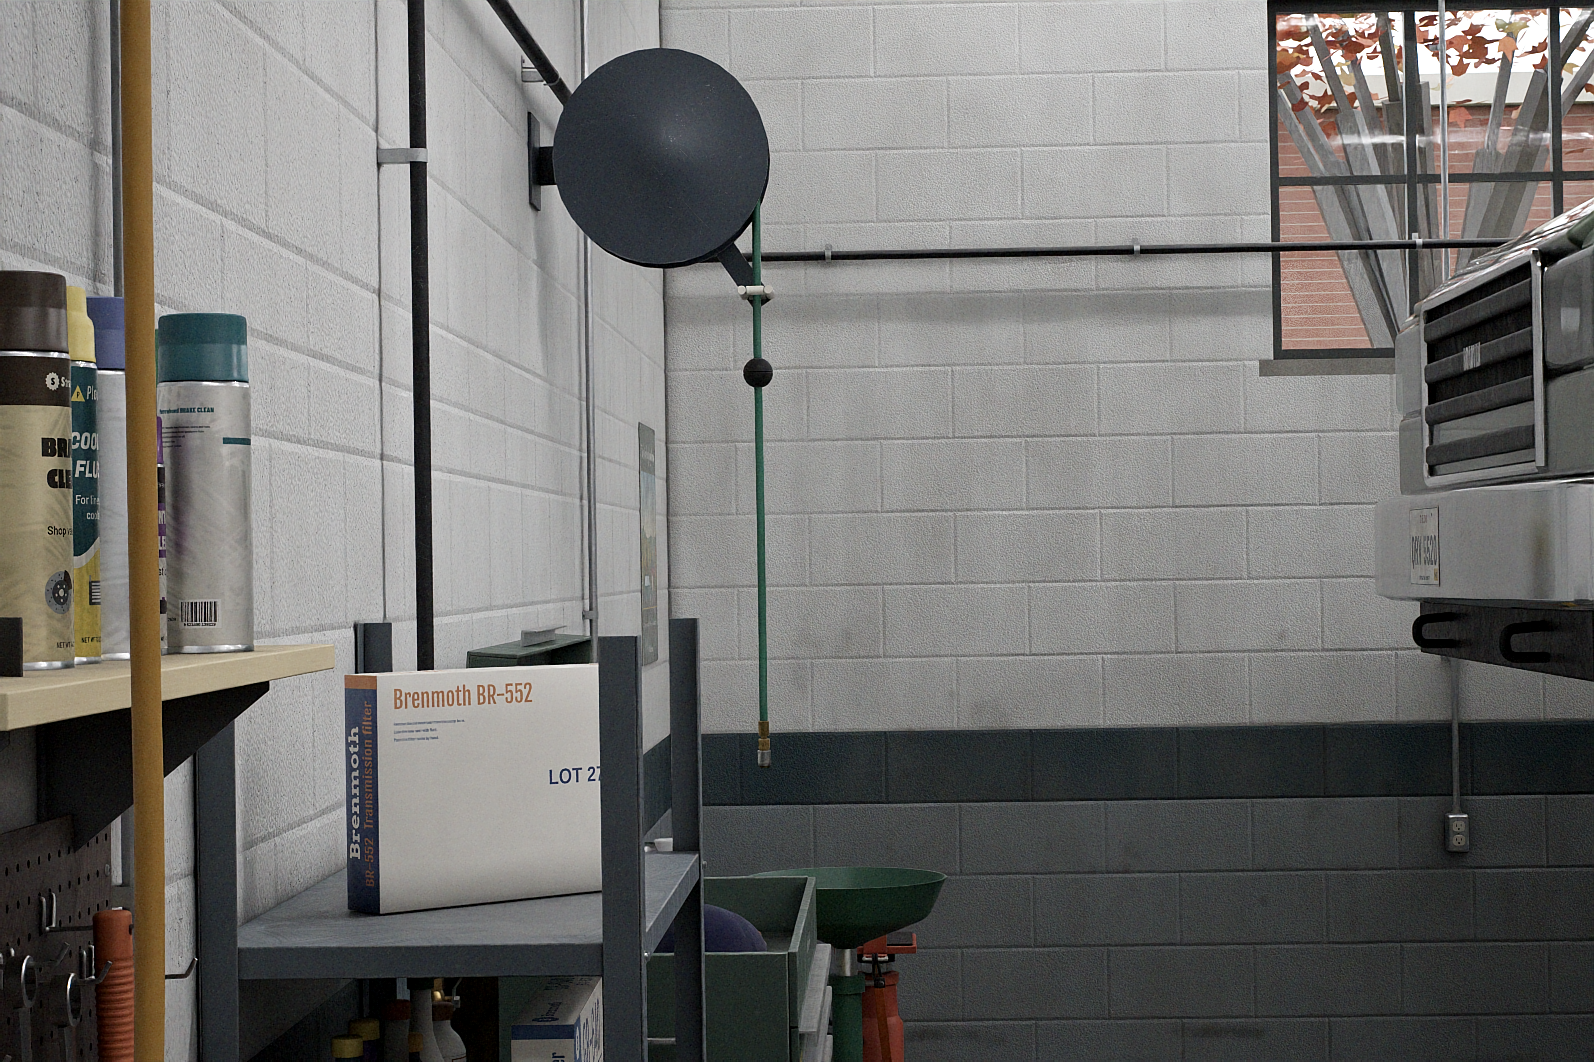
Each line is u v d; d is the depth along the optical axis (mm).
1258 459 8221
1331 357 8297
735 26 8278
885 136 8262
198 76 2714
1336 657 8208
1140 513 8229
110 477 1923
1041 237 8246
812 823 8249
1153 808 8219
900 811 8240
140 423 940
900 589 8247
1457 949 8189
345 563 3410
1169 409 8230
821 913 6508
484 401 4592
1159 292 8234
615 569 6711
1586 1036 8176
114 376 1925
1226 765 8214
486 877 2946
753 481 8263
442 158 4198
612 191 5216
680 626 3475
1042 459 8239
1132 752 8223
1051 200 8246
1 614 1746
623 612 6894
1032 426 8241
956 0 8260
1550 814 8186
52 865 2119
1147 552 8227
